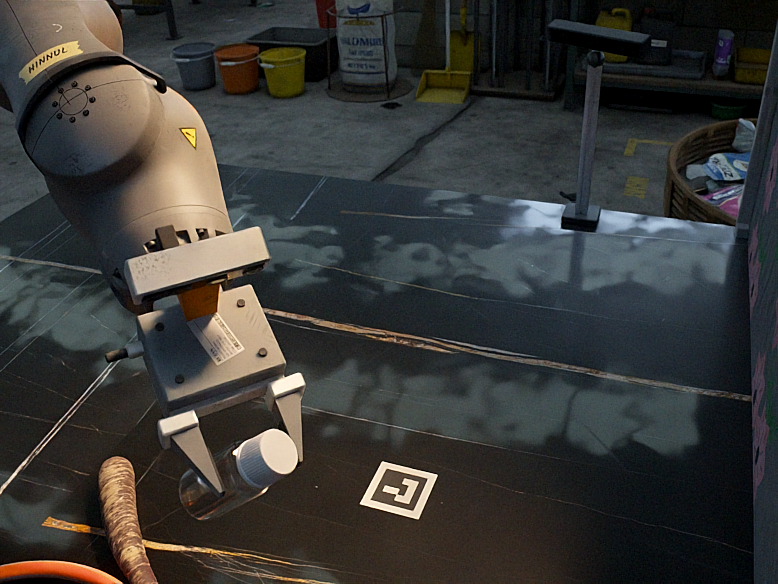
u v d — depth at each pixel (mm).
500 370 959
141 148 527
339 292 1133
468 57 4598
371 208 1371
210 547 741
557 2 3989
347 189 1446
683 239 1225
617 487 784
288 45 4640
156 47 5725
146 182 538
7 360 1022
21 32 568
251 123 4132
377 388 940
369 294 1125
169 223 530
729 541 717
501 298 1100
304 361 993
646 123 3876
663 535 728
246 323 534
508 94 4287
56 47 542
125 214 532
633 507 760
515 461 823
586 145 1231
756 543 700
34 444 877
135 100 525
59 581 712
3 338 1068
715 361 953
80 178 520
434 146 3722
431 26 4553
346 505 781
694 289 1097
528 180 3333
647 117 3951
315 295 1129
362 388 941
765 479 714
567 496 777
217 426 893
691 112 3993
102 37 642
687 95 4232
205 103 4476
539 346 998
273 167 3587
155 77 554
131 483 782
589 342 1000
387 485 802
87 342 1051
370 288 1139
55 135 517
